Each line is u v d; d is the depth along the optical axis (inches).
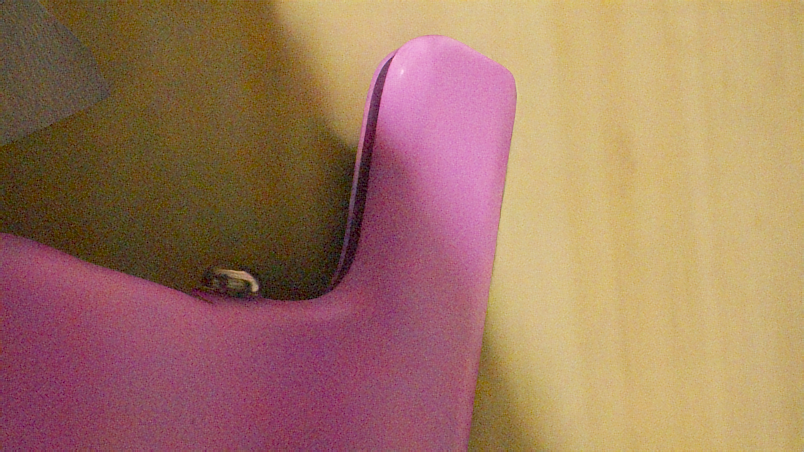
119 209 3.08
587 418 4.40
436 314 3.50
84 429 2.04
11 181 2.88
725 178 4.99
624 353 4.55
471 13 3.95
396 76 3.30
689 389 4.84
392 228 3.25
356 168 3.38
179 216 3.20
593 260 4.41
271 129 3.40
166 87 3.17
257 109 3.37
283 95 3.43
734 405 5.06
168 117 3.17
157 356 2.27
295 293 3.47
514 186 4.11
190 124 3.22
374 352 3.18
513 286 4.12
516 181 4.12
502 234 4.07
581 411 4.38
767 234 5.22
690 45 4.80
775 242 5.27
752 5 5.10
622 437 4.55
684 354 4.81
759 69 5.15
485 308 3.91
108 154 3.06
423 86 3.32
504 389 4.09
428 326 3.46
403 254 3.29
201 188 3.24
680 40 4.76
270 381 2.74
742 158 5.08
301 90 3.47
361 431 3.15
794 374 5.39
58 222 2.97
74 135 2.99
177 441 2.38
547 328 4.24
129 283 2.21
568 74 4.30
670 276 4.74
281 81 3.42
